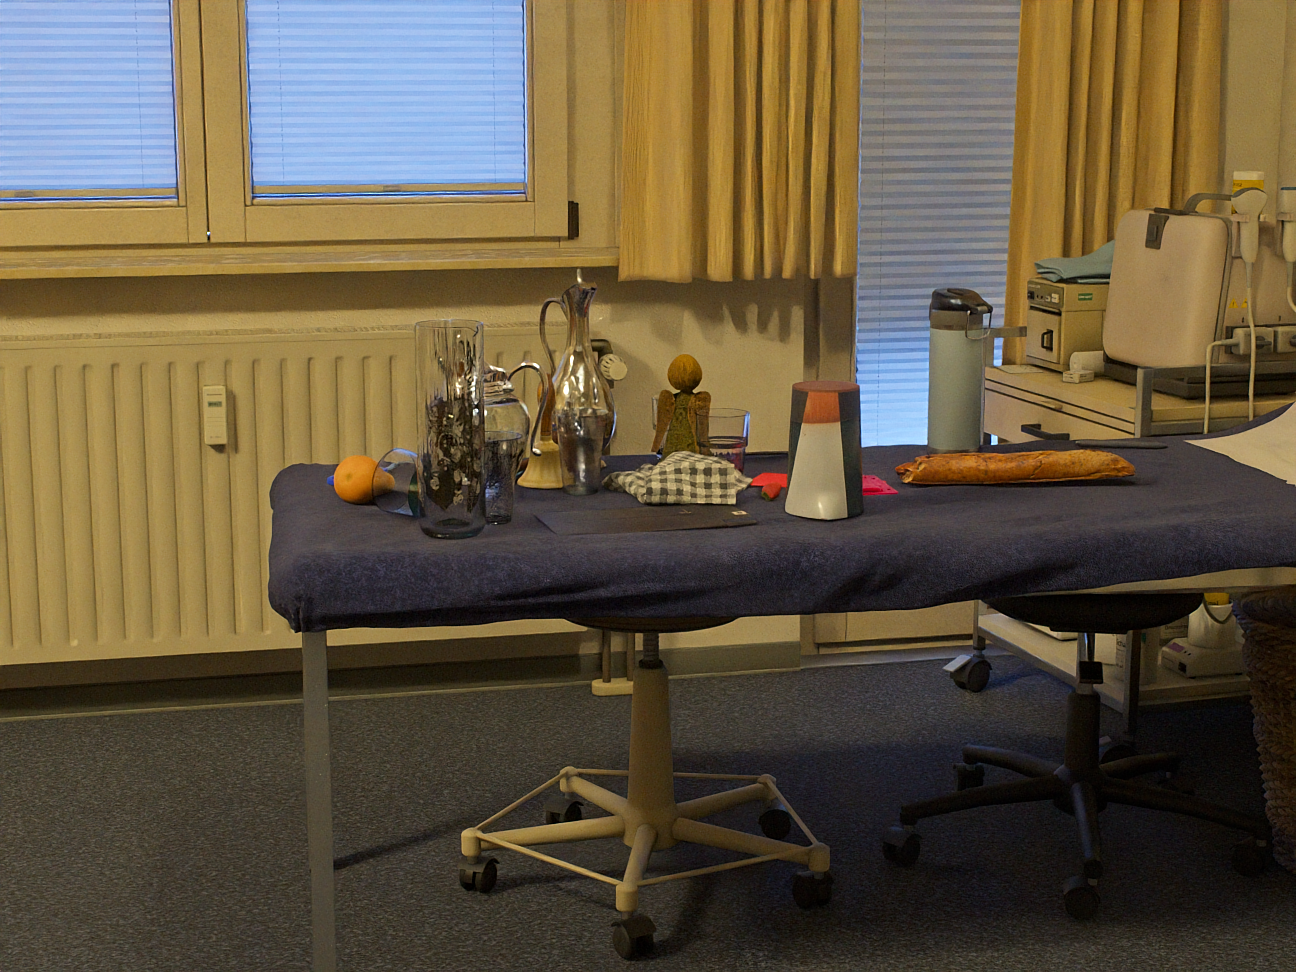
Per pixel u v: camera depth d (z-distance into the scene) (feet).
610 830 10.979
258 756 13.127
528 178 14.240
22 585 13.298
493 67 14.083
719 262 13.697
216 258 13.634
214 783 12.638
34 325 13.447
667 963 10.121
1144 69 14.417
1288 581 9.503
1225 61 14.873
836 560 9.101
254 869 11.296
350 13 13.823
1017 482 10.280
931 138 14.838
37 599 13.340
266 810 12.183
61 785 12.603
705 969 10.054
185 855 11.495
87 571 13.370
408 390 13.605
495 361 13.696
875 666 15.068
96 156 13.634
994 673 14.896
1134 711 12.628
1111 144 14.467
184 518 13.445
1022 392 13.625
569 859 11.436
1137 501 9.953
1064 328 13.648
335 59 13.850
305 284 13.768
